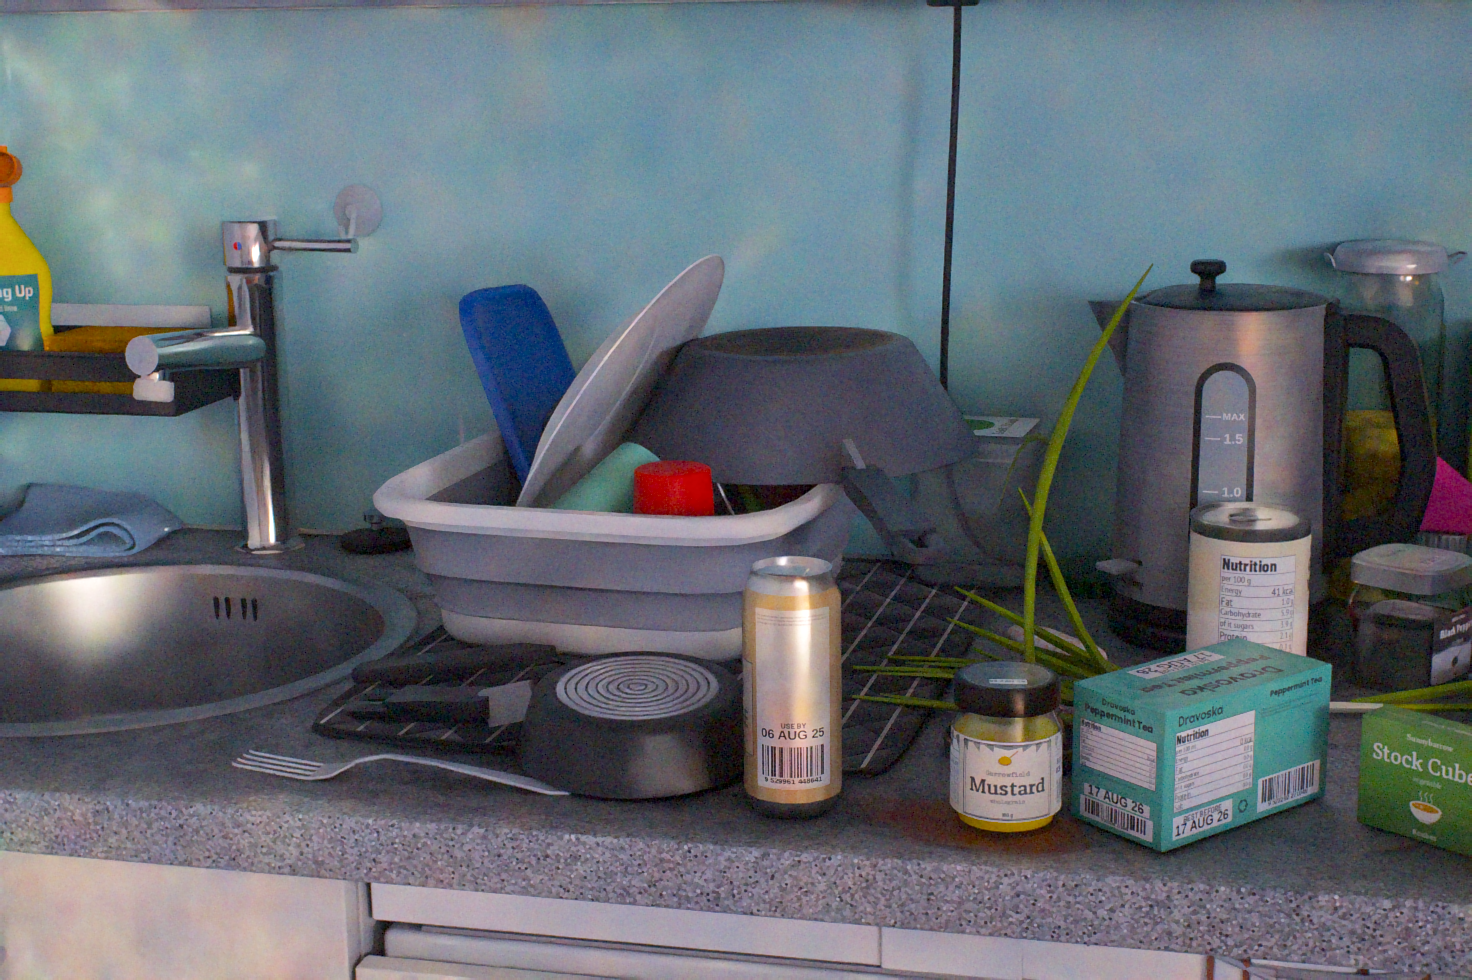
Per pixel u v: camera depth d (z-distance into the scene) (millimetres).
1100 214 1564
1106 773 1091
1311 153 1519
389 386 1729
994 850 1076
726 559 1315
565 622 1361
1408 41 1487
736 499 1493
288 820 1144
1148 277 1565
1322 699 1125
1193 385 1362
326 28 1676
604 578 1336
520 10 1635
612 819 1126
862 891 1073
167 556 1704
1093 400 1595
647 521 1297
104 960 1216
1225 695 1077
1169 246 1557
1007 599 1540
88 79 1734
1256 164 1530
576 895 1112
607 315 1672
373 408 1737
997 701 1073
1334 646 1414
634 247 1654
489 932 1180
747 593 1107
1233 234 1544
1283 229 1535
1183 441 1372
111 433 1800
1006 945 1105
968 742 1086
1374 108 1502
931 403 1453
